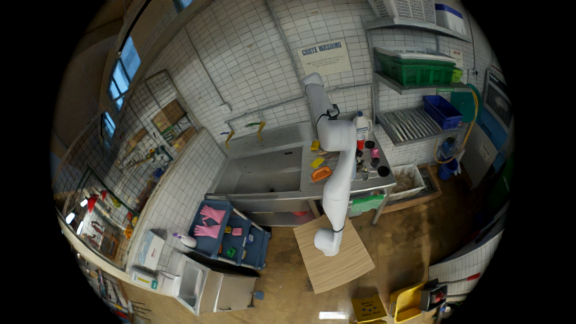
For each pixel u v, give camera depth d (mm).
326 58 834
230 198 1144
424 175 1243
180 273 666
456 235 526
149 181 2130
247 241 1313
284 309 856
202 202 1171
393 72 596
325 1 543
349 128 374
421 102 843
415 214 1054
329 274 570
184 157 1124
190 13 563
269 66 939
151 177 2162
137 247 481
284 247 1439
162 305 779
